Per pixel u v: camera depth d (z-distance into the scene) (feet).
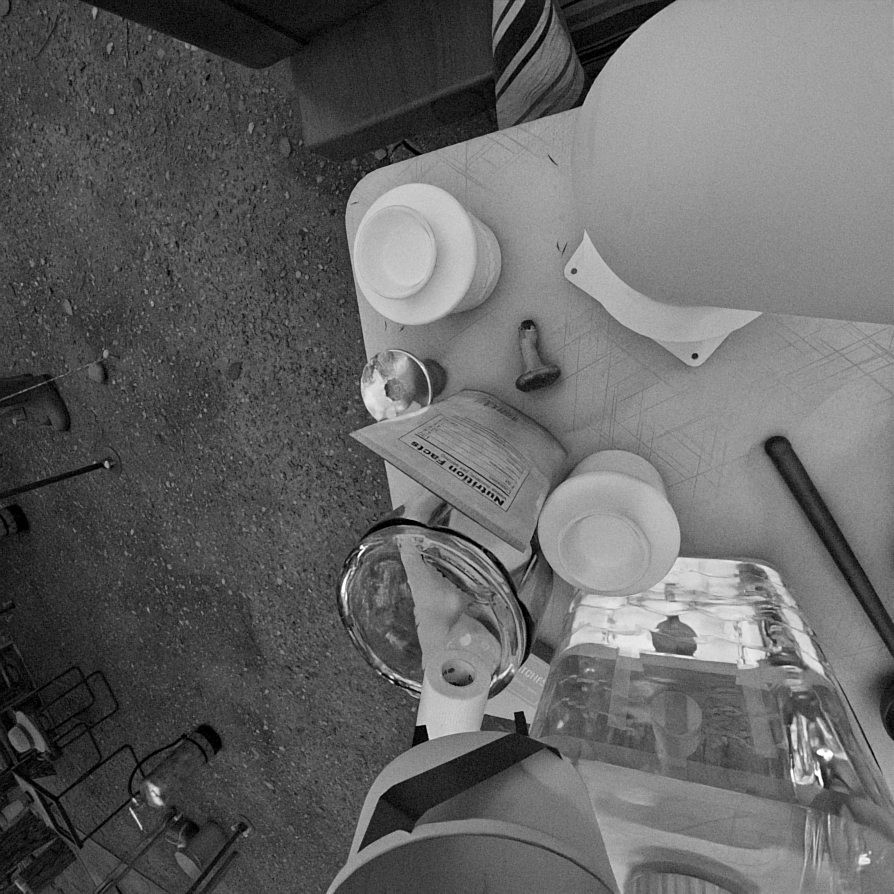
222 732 7.976
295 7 1.621
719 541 1.224
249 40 1.731
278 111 4.094
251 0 1.538
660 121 0.295
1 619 11.559
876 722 1.179
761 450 1.120
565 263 1.187
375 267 1.068
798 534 1.137
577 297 1.200
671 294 0.419
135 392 6.144
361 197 1.363
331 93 1.892
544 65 1.157
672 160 0.300
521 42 1.096
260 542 5.913
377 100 1.823
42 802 9.248
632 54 0.310
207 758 7.810
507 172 1.178
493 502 0.924
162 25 1.541
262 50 1.814
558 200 1.149
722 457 1.163
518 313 1.276
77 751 12.131
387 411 1.290
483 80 1.655
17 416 7.801
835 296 0.327
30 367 7.190
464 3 1.590
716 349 1.100
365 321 1.480
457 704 0.908
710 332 0.886
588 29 1.325
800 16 0.250
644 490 0.995
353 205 1.381
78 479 7.548
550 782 0.414
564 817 0.377
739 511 1.182
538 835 0.314
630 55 0.311
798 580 1.166
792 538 1.145
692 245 0.335
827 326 0.992
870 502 1.050
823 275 0.312
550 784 0.411
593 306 1.190
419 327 1.409
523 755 0.423
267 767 7.681
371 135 1.976
